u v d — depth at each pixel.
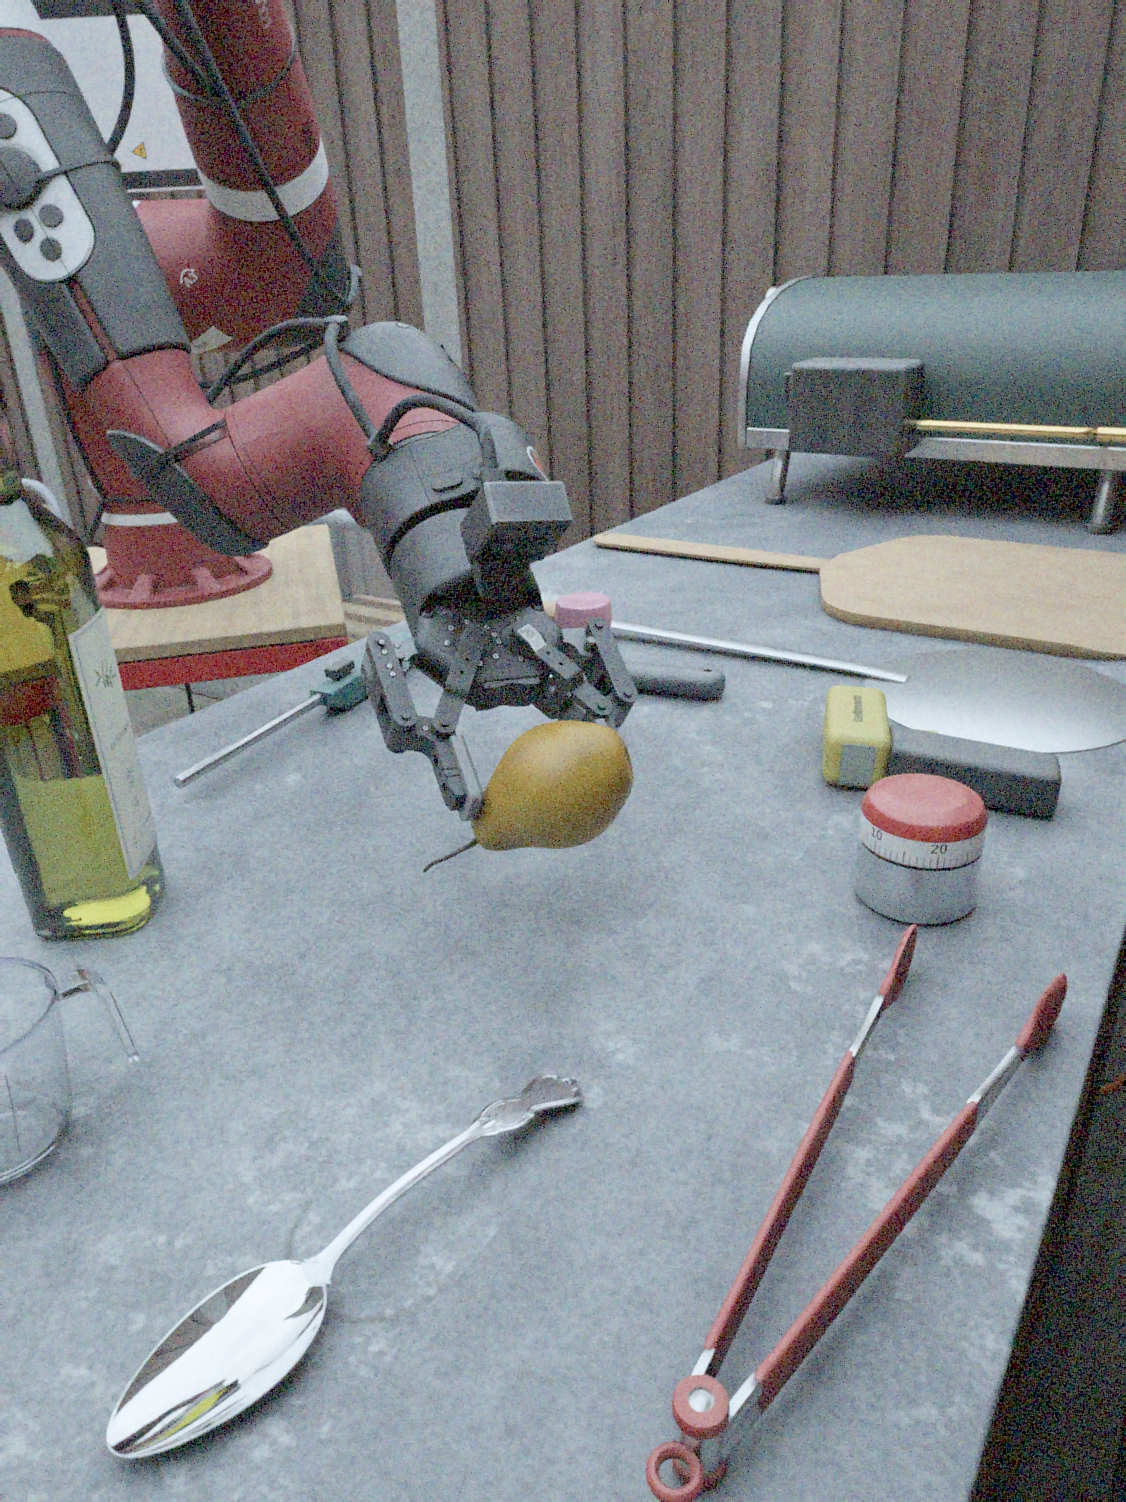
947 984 0.486
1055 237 1.601
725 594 1.047
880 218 1.723
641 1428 0.308
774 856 0.595
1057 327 1.160
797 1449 0.300
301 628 1.025
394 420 0.562
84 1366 0.332
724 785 0.676
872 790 0.539
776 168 1.783
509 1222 0.376
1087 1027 0.456
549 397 2.209
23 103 0.584
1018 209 1.619
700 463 2.069
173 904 0.575
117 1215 0.386
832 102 1.696
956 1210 0.373
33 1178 0.403
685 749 0.727
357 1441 0.308
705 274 1.921
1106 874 0.564
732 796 0.662
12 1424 0.316
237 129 0.686
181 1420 0.311
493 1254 0.364
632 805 0.657
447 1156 0.382
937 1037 0.454
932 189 1.667
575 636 0.577
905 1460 0.296
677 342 2.007
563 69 1.921
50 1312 0.350
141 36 0.950
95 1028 0.483
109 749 0.517
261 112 0.784
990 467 1.570
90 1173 0.404
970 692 0.793
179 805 0.682
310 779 0.709
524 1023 0.474
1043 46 1.523
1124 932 0.519
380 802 0.674
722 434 2.028
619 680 0.556
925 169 1.664
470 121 2.066
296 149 0.829
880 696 0.703
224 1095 0.440
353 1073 0.449
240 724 0.799
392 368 0.607
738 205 1.847
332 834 0.639
